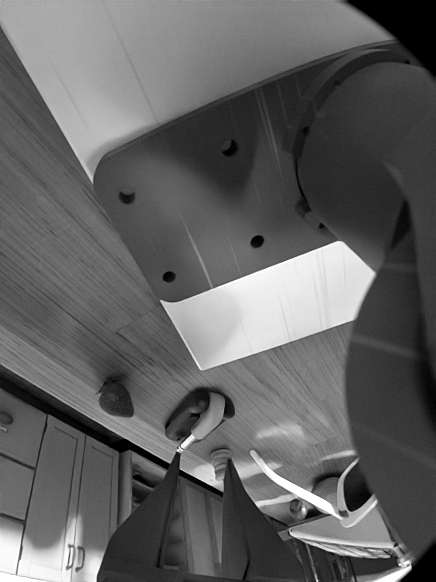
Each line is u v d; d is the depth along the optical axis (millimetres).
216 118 100
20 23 86
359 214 75
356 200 75
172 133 102
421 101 57
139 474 2114
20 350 201
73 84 99
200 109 102
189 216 121
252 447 303
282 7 86
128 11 86
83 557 1313
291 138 99
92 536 1474
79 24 88
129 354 209
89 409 247
